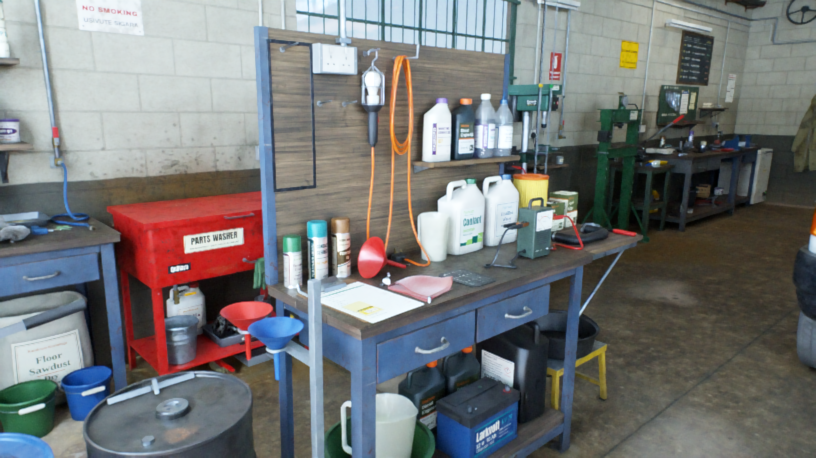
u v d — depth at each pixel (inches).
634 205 258.31
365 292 69.02
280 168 70.06
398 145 82.63
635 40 259.14
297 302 67.24
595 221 235.14
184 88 126.49
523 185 99.00
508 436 87.05
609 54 246.25
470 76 90.60
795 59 335.08
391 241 84.88
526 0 202.17
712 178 347.87
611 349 136.21
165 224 102.28
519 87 193.75
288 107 69.42
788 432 103.09
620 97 231.02
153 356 115.29
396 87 77.39
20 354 102.33
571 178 242.33
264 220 70.43
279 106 68.57
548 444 97.70
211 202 121.99
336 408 108.19
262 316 63.46
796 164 339.37
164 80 123.39
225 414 55.50
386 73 78.90
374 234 82.35
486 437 82.82
